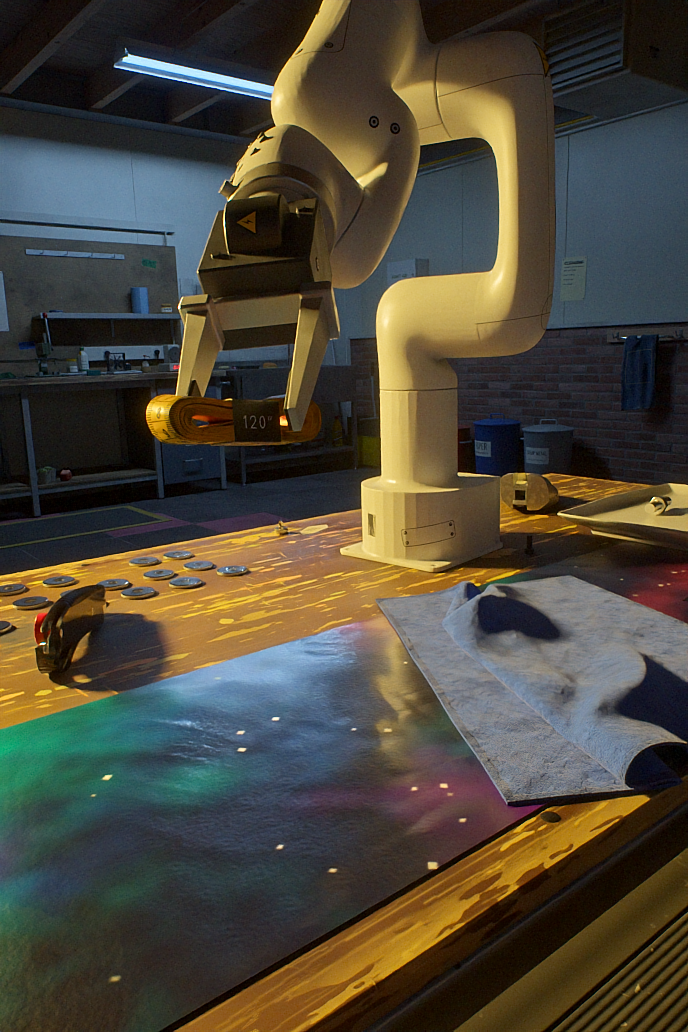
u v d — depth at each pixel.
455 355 0.768
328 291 0.438
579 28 3.771
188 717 0.467
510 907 0.310
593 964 0.286
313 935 0.289
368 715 0.463
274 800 0.378
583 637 0.571
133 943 0.288
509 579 0.727
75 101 5.432
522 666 0.502
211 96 5.289
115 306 5.892
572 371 5.485
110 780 0.400
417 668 0.529
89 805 0.378
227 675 0.527
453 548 0.786
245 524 4.738
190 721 0.462
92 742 0.440
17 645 0.596
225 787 0.390
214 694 0.498
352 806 0.371
